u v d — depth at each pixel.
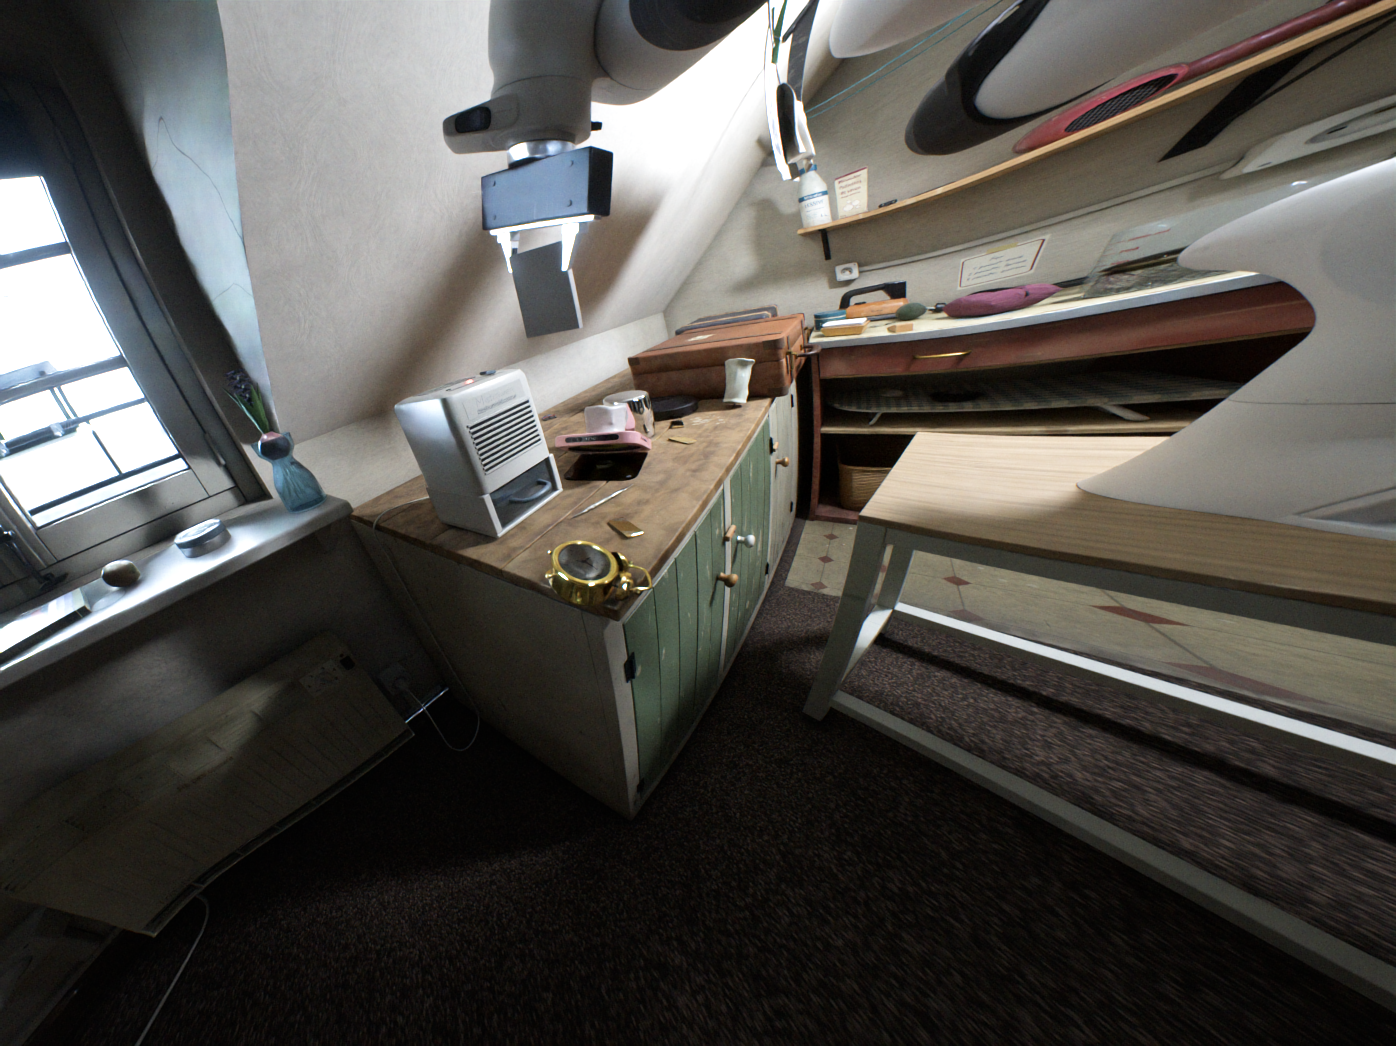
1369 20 0.629
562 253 0.328
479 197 0.544
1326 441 0.293
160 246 0.580
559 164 0.271
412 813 0.745
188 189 0.439
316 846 0.699
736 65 0.602
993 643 0.577
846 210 0.928
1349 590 0.260
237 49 0.238
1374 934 0.430
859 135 0.902
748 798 0.560
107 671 0.574
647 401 0.678
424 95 0.362
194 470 0.696
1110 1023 0.393
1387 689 0.564
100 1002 0.551
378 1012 0.456
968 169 0.827
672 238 1.122
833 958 0.415
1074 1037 0.389
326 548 0.775
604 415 0.643
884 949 0.416
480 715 0.958
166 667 0.633
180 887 0.519
